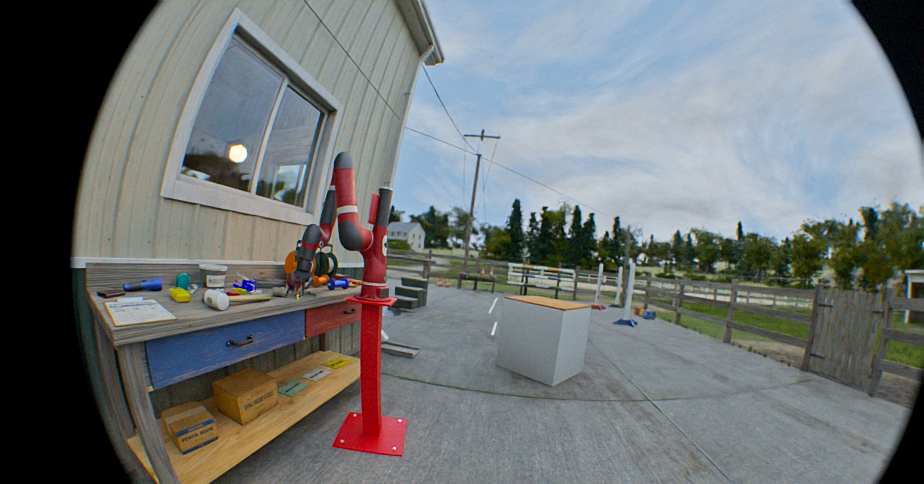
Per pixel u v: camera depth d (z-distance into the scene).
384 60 2.385
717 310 10.443
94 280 0.276
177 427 0.478
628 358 3.662
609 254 47.663
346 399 1.751
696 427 1.700
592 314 7.762
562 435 1.713
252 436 0.791
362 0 1.639
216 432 0.654
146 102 0.396
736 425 1.613
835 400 1.480
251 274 1.273
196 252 0.889
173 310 0.493
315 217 1.910
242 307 0.764
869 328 1.486
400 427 1.558
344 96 1.947
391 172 3.012
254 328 0.824
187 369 0.482
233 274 1.127
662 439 1.597
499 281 11.258
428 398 2.058
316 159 1.893
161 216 0.639
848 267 29.160
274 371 1.440
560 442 1.624
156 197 0.600
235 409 0.820
